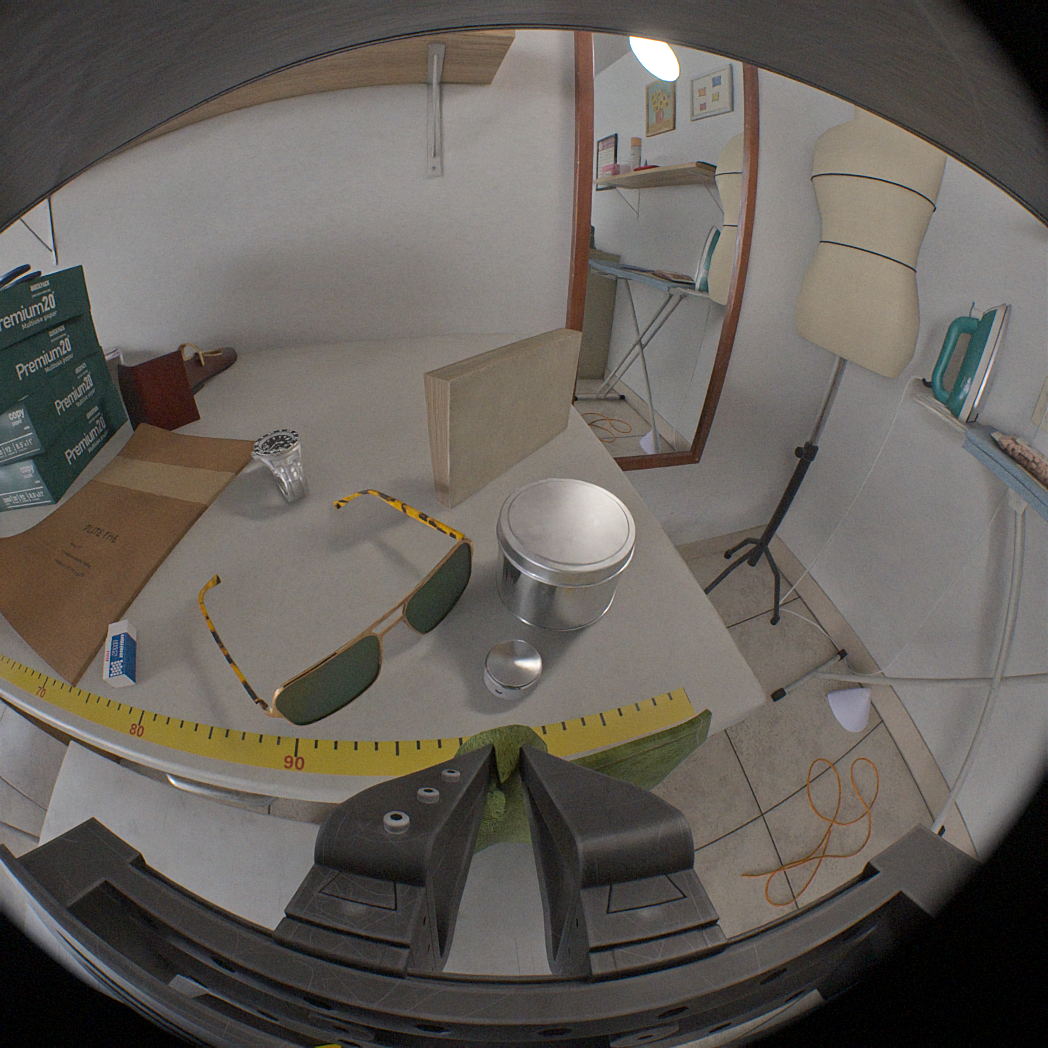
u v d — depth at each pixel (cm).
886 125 28.3
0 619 13.2
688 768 61.5
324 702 14.7
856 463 80.4
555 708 15.9
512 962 9.3
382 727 15.0
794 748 56.8
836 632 80.3
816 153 48.2
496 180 58.1
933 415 52.0
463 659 18.5
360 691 16.4
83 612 16.6
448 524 27.8
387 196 57.5
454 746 14.3
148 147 42.1
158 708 13.3
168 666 15.7
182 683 15.0
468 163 56.0
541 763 7.9
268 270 60.8
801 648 82.4
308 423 41.3
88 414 33.9
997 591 27.3
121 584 19.5
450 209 60.1
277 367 58.6
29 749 37.2
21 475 23.1
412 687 17.0
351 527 27.3
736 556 120.4
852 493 81.8
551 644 19.2
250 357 64.7
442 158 55.0
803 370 86.6
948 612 41.3
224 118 43.7
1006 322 21.1
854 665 69.4
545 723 15.2
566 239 64.9
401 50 34.1
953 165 25.5
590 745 14.0
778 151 54.2
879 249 41.5
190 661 16.3
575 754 13.7
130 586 19.5
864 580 73.6
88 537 22.7
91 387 35.1
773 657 82.6
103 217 46.3
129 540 23.3
